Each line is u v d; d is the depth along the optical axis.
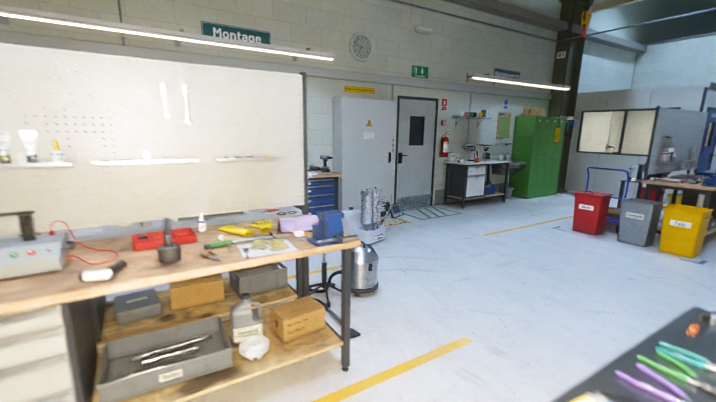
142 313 2.446
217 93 2.199
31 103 1.767
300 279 2.816
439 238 5.087
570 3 8.186
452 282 3.622
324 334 2.305
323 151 5.767
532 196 8.270
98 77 1.884
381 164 6.060
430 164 7.082
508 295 3.357
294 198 2.596
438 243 4.862
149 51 4.255
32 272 1.521
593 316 3.006
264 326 2.388
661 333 1.129
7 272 1.480
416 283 3.584
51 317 1.413
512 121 8.178
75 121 1.866
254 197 2.437
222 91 2.212
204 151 2.265
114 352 2.022
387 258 4.265
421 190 7.078
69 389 1.493
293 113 2.478
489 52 7.381
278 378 2.199
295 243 2.004
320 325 2.354
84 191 1.938
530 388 2.152
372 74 5.997
